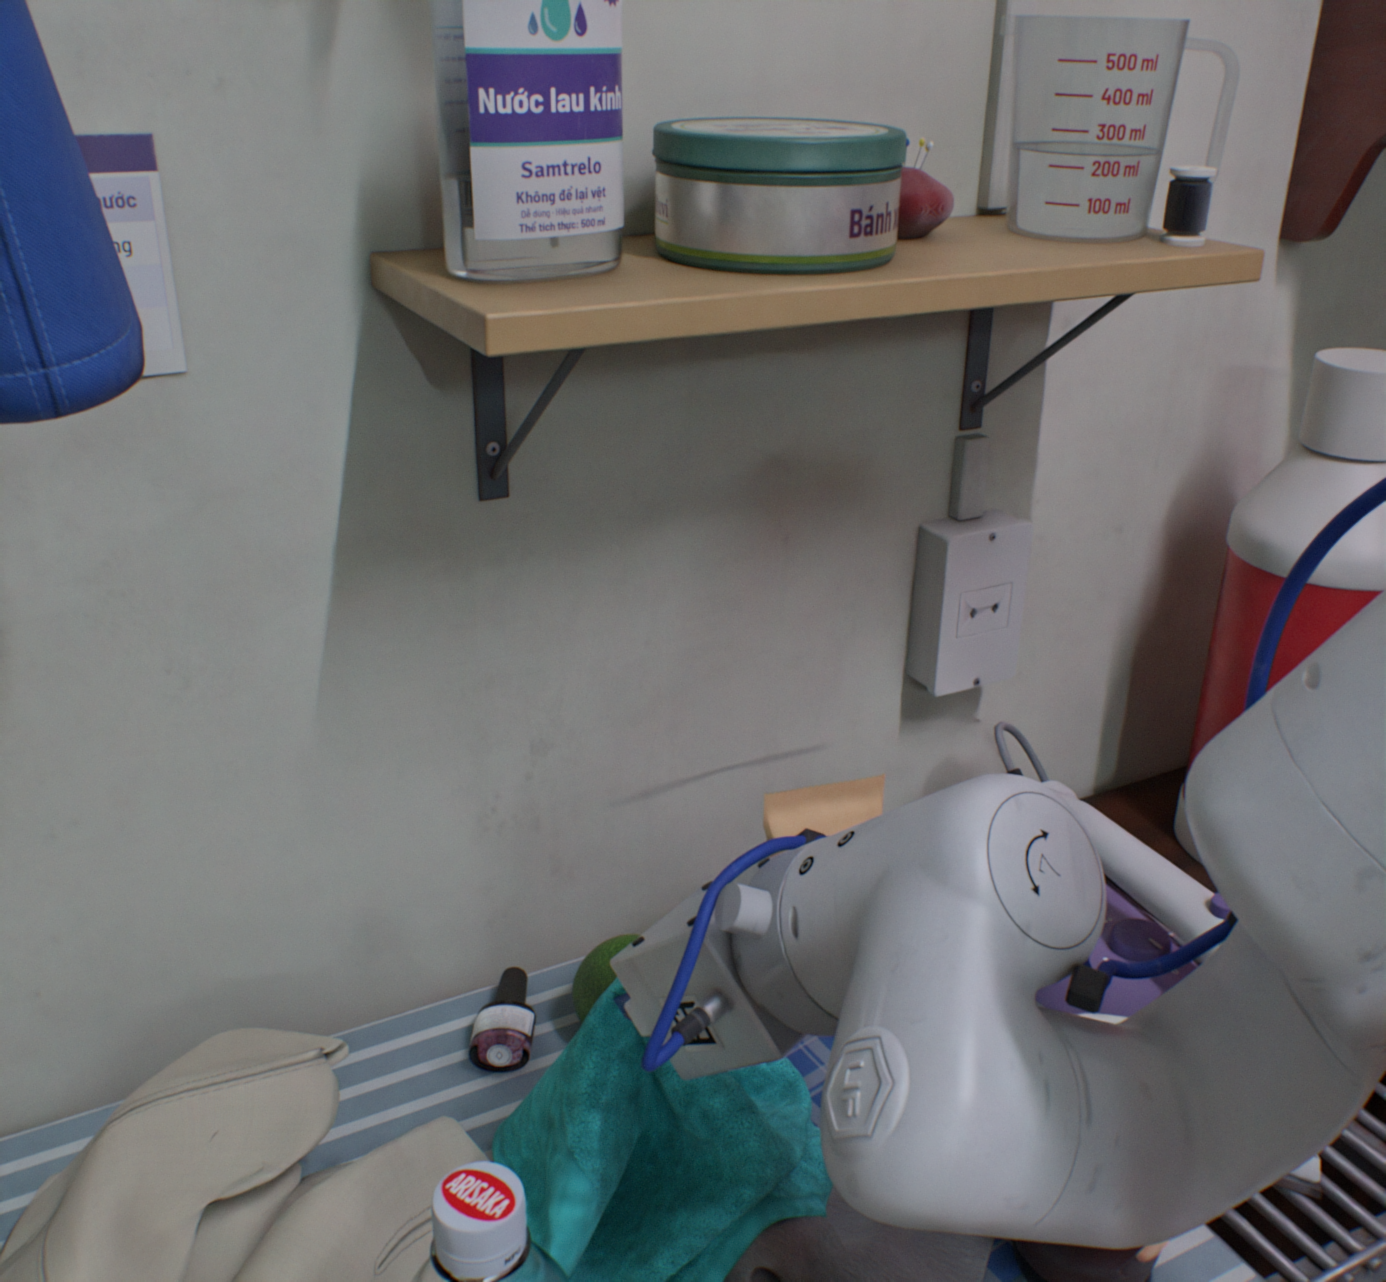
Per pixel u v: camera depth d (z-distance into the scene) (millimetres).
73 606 720
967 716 1078
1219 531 1141
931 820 474
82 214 402
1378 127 958
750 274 687
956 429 964
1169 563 1126
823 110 822
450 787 874
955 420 960
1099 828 897
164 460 715
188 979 835
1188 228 796
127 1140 658
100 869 782
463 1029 883
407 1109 819
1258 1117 447
